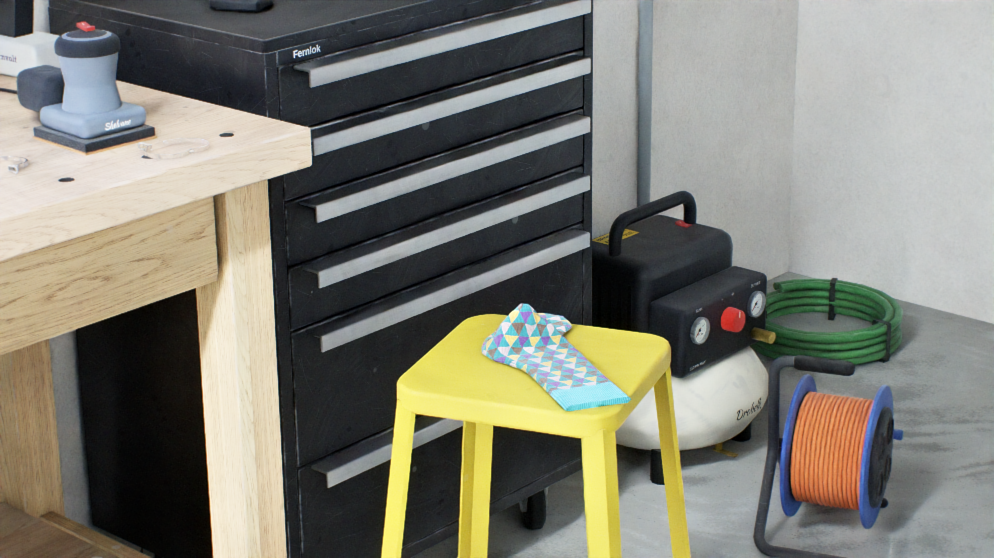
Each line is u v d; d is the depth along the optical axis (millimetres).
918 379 4056
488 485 2707
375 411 2962
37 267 2307
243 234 2522
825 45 4438
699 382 3569
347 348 2887
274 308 2768
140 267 2422
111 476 3140
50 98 2479
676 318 3498
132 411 3057
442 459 3103
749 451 3744
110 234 2377
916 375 4075
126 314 3001
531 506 3410
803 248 4620
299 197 2758
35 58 2723
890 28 4318
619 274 3547
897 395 3981
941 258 4384
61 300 2343
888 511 3507
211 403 2617
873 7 4332
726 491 3587
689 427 3557
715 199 4377
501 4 2976
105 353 3064
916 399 3962
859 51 4384
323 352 2852
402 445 2392
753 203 4493
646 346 2486
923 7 4252
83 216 2269
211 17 2823
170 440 3011
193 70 2750
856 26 4373
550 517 3499
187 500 3022
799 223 4609
